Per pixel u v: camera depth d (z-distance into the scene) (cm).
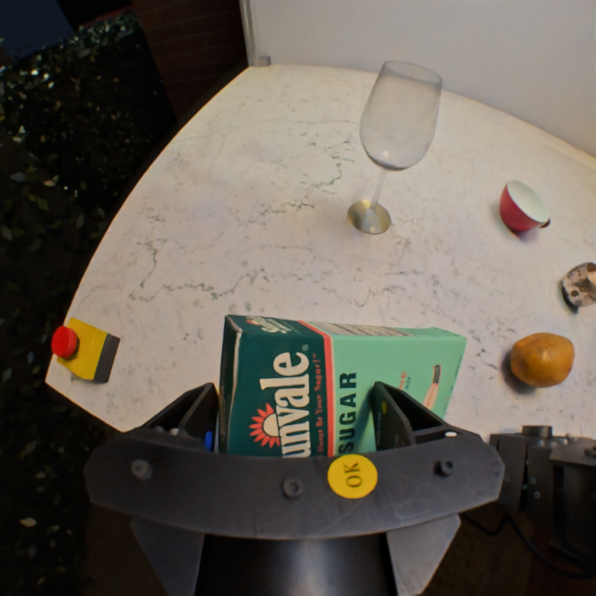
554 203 40.1
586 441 12.7
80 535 71.9
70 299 80.4
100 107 98.2
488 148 47.0
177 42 70.2
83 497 79.6
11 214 47.4
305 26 53.8
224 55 77.6
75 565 64.1
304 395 11.1
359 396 12.3
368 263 33.1
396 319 30.0
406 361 13.5
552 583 48.8
